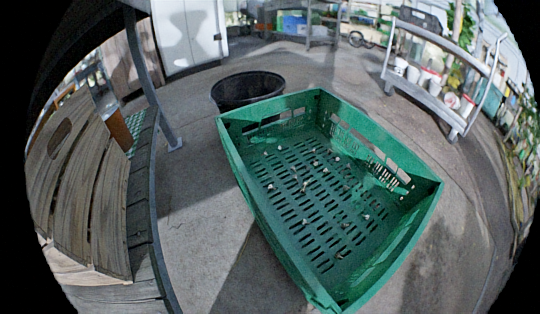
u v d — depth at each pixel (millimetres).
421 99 805
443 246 319
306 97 415
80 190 91
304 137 483
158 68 1190
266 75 625
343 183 370
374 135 320
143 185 249
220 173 583
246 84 658
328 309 104
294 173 393
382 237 270
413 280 276
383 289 284
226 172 586
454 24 498
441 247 320
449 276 223
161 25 904
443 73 937
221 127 295
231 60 1736
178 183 543
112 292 79
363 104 1000
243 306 281
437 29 498
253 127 541
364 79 1313
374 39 2501
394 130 775
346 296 135
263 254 391
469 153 646
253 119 373
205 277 328
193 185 541
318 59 1713
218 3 1066
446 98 682
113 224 147
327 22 3477
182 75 1420
